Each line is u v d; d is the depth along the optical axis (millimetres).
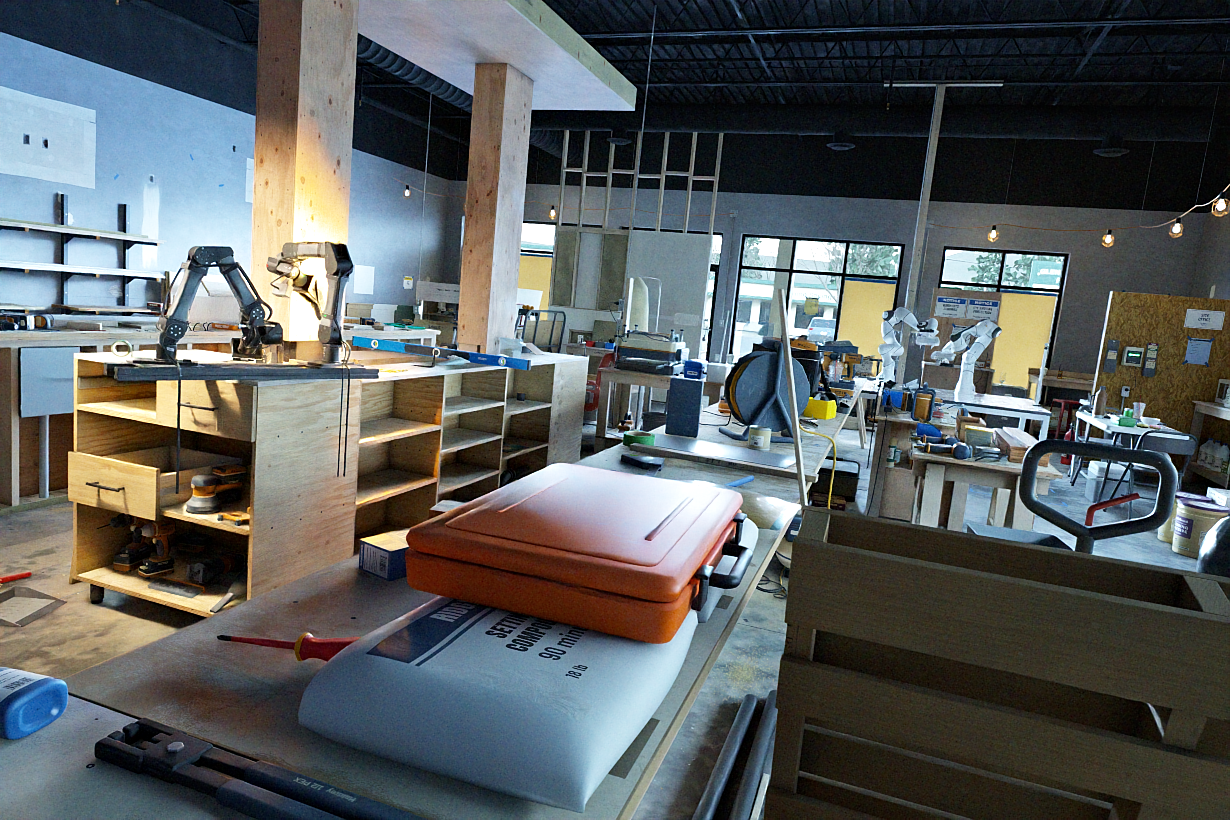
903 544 1154
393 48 4650
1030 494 1594
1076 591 991
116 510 2965
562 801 669
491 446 4662
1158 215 10951
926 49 9075
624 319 7388
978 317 9898
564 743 688
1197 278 10761
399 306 13748
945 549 1134
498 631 854
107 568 3213
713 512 1143
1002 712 1071
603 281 11652
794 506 1738
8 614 2990
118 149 8569
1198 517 5469
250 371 2733
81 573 3137
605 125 10560
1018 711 1072
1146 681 988
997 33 8279
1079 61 8996
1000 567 1113
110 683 822
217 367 2676
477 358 4499
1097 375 8996
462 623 864
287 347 3408
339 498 3209
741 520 1179
